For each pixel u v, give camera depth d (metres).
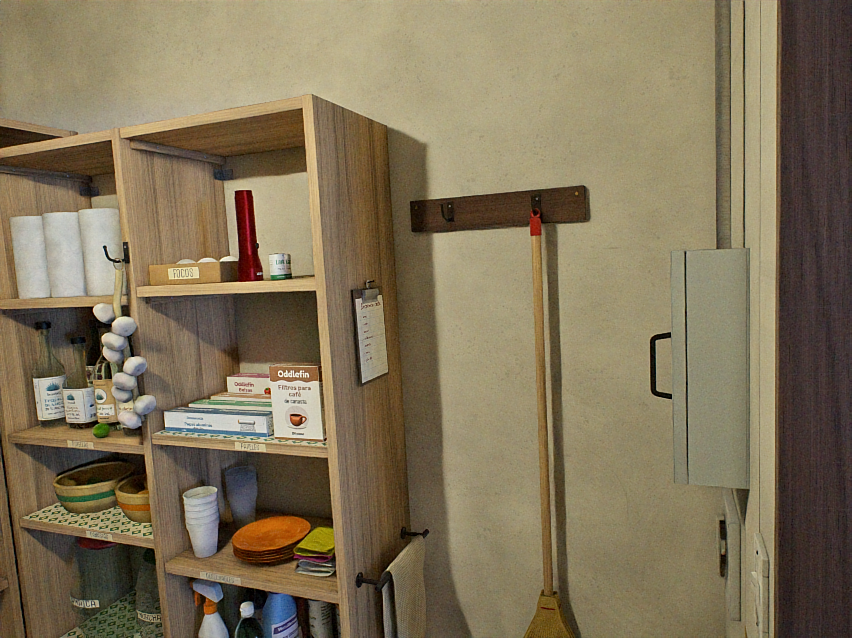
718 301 0.899
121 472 1.938
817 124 0.592
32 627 1.787
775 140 0.652
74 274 1.637
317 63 1.634
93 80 1.926
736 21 1.013
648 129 1.356
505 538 1.594
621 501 1.473
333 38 1.609
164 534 1.564
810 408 0.623
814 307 0.611
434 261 1.577
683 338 0.922
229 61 1.734
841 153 0.588
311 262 1.712
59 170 1.840
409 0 1.522
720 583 1.411
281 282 1.333
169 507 1.580
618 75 1.366
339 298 1.343
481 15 1.461
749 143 0.867
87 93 1.942
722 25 0.899
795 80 0.595
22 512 1.763
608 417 1.461
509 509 1.580
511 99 1.458
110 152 1.614
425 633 1.716
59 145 1.527
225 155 1.742
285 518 1.683
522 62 1.439
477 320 1.553
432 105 1.531
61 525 1.690
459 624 1.673
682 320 0.920
